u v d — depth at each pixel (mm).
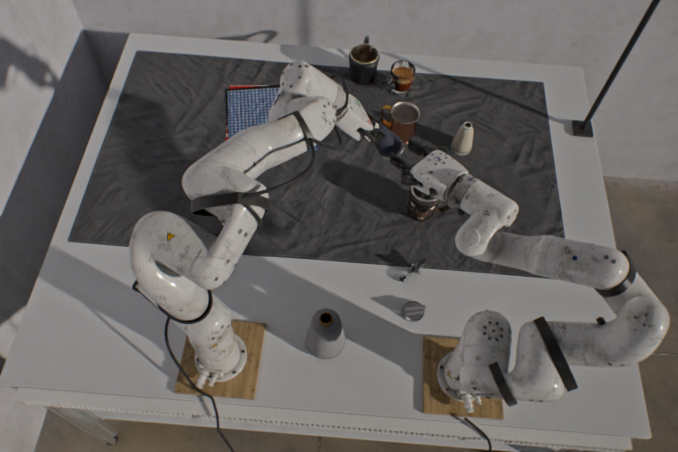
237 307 1571
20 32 1837
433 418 1440
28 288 1992
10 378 1455
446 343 1528
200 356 1361
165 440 2142
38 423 2126
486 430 1432
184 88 1964
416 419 1440
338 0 2069
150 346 1509
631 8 2021
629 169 2769
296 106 1151
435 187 1324
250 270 1629
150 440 2140
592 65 2247
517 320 1579
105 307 1559
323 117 1130
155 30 2236
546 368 1131
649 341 1063
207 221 1703
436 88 2002
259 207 988
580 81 2043
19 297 1941
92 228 1679
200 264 957
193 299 1083
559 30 2118
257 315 1562
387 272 1640
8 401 1920
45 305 1556
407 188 1786
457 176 1312
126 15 2184
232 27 2200
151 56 2034
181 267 973
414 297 1603
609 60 2221
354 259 1656
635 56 2197
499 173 1827
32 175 1966
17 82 1840
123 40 2288
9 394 1923
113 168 1788
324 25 2165
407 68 1951
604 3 2011
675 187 2803
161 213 1007
